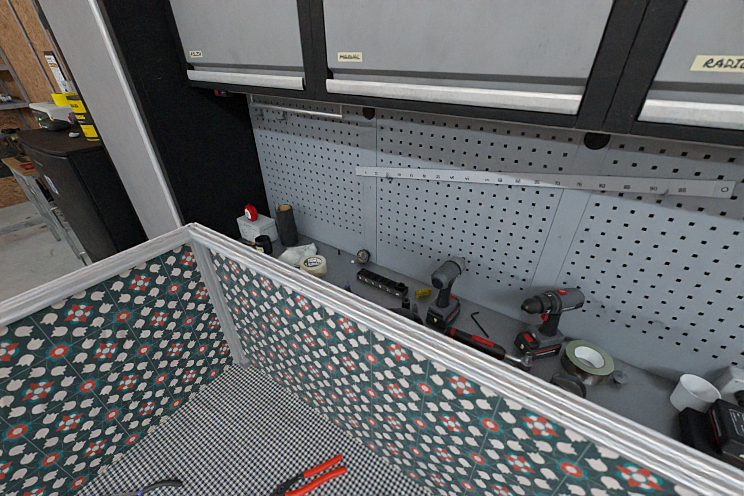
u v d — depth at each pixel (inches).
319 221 59.64
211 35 39.62
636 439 15.32
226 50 39.31
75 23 43.56
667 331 34.18
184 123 48.58
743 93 18.10
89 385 29.84
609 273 34.86
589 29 19.99
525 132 33.28
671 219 30.55
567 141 31.54
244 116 56.36
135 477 32.94
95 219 63.88
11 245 131.58
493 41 23.15
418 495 31.53
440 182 41.56
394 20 26.41
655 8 18.00
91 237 69.50
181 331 36.28
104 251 69.67
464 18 23.53
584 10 19.73
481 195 39.17
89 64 46.88
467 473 26.19
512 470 22.65
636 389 35.39
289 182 59.46
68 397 28.67
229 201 59.05
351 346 27.19
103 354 30.06
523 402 17.46
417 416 26.45
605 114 21.38
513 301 43.45
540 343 37.56
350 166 49.13
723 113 18.10
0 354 23.99
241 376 42.95
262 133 57.49
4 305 23.08
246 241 62.47
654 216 30.28
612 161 30.20
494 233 40.48
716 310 30.86
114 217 65.72
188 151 50.32
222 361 42.85
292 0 30.97
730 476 13.76
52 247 130.15
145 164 51.90
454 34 24.37
